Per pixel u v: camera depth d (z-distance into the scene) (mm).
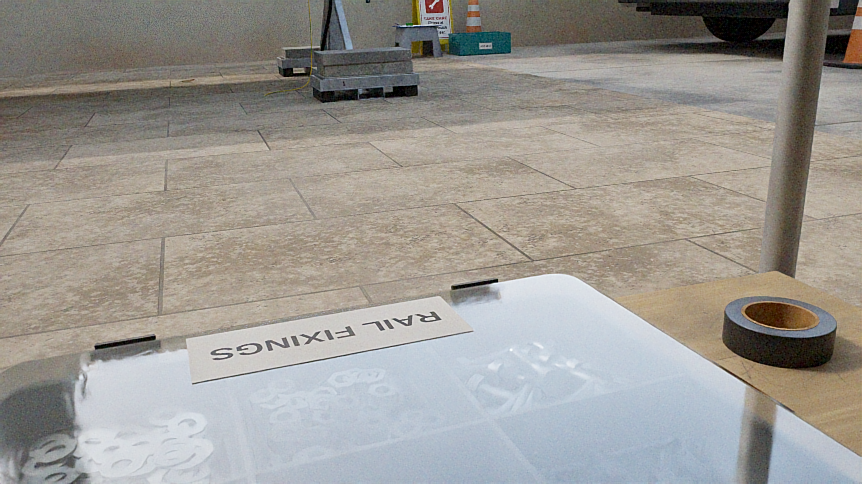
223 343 352
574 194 1666
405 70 3342
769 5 4415
